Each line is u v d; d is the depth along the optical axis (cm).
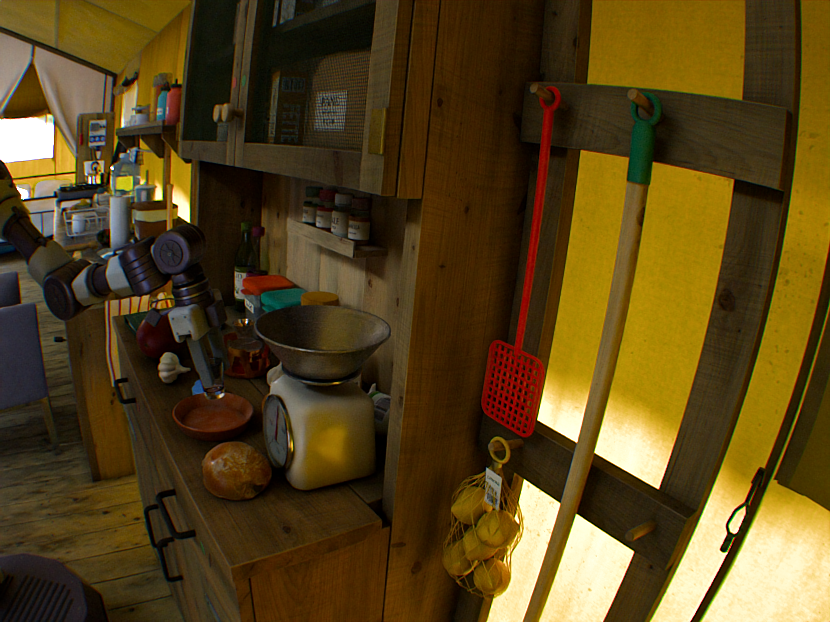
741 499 57.3
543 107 58.5
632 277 53.3
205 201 138.8
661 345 65.9
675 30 55.2
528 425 68.1
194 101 120.6
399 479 74.0
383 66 54.3
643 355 68.4
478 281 70.4
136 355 114.6
